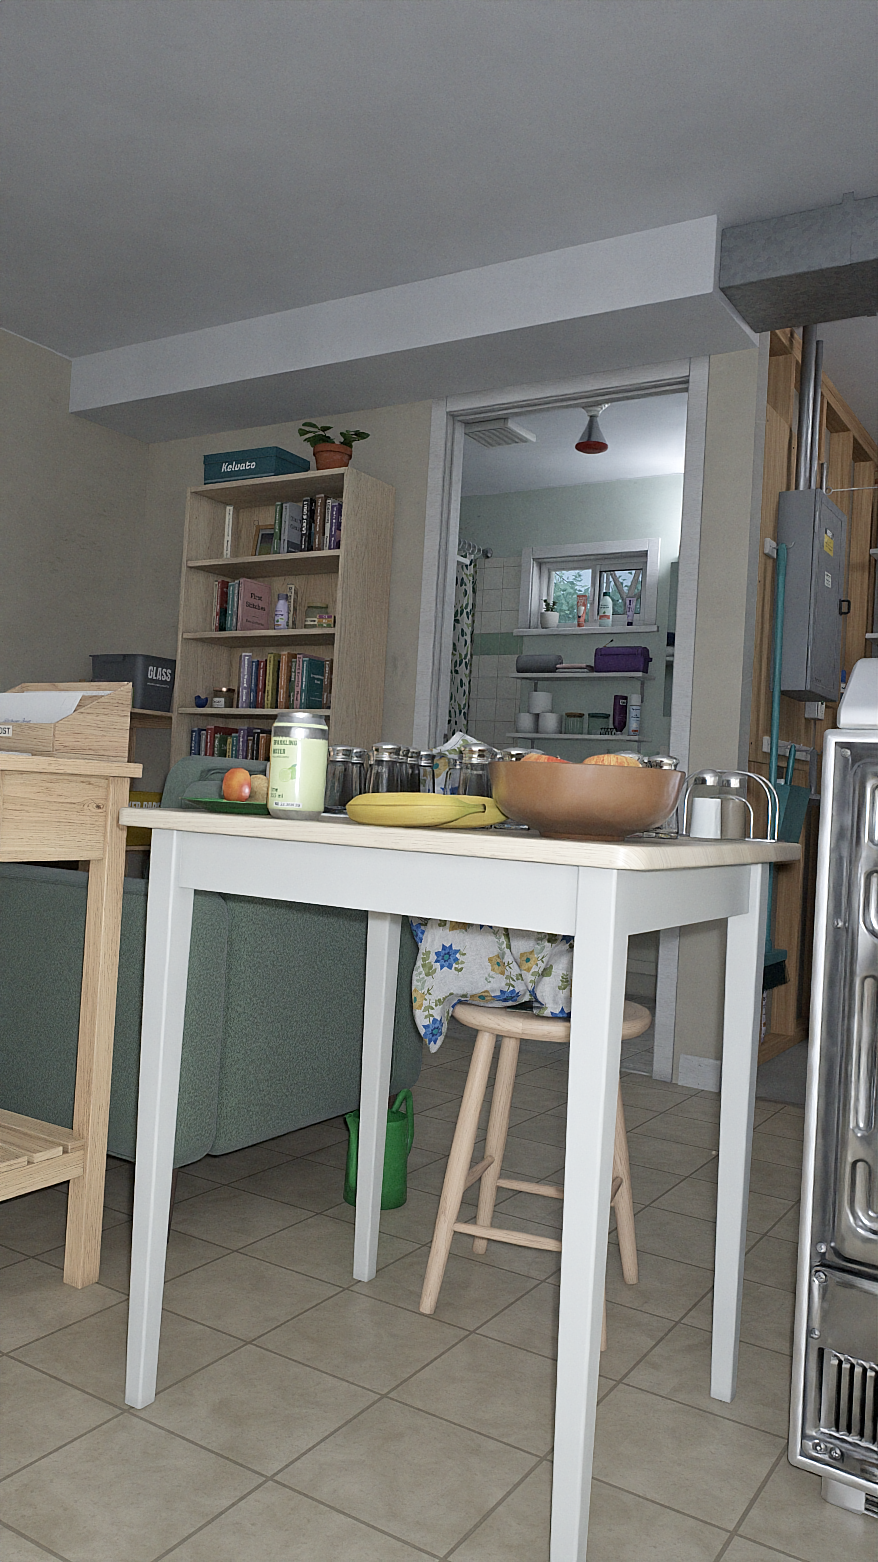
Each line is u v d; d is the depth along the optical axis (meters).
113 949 1.790
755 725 3.386
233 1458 1.341
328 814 1.619
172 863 1.434
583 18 2.243
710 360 3.354
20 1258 1.858
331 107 2.583
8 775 1.625
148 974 1.447
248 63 2.442
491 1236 1.728
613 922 1.122
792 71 2.366
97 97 2.596
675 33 2.271
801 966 4.267
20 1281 1.774
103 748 1.758
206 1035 1.930
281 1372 1.544
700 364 3.356
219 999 1.955
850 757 1.348
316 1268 1.885
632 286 3.061
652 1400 1.526
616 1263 1.976
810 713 3.829
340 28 2.313
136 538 4.525
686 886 1.328
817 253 2.846
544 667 5.405
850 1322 1.308
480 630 5.738
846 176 2.742
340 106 2.577
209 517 4.123
